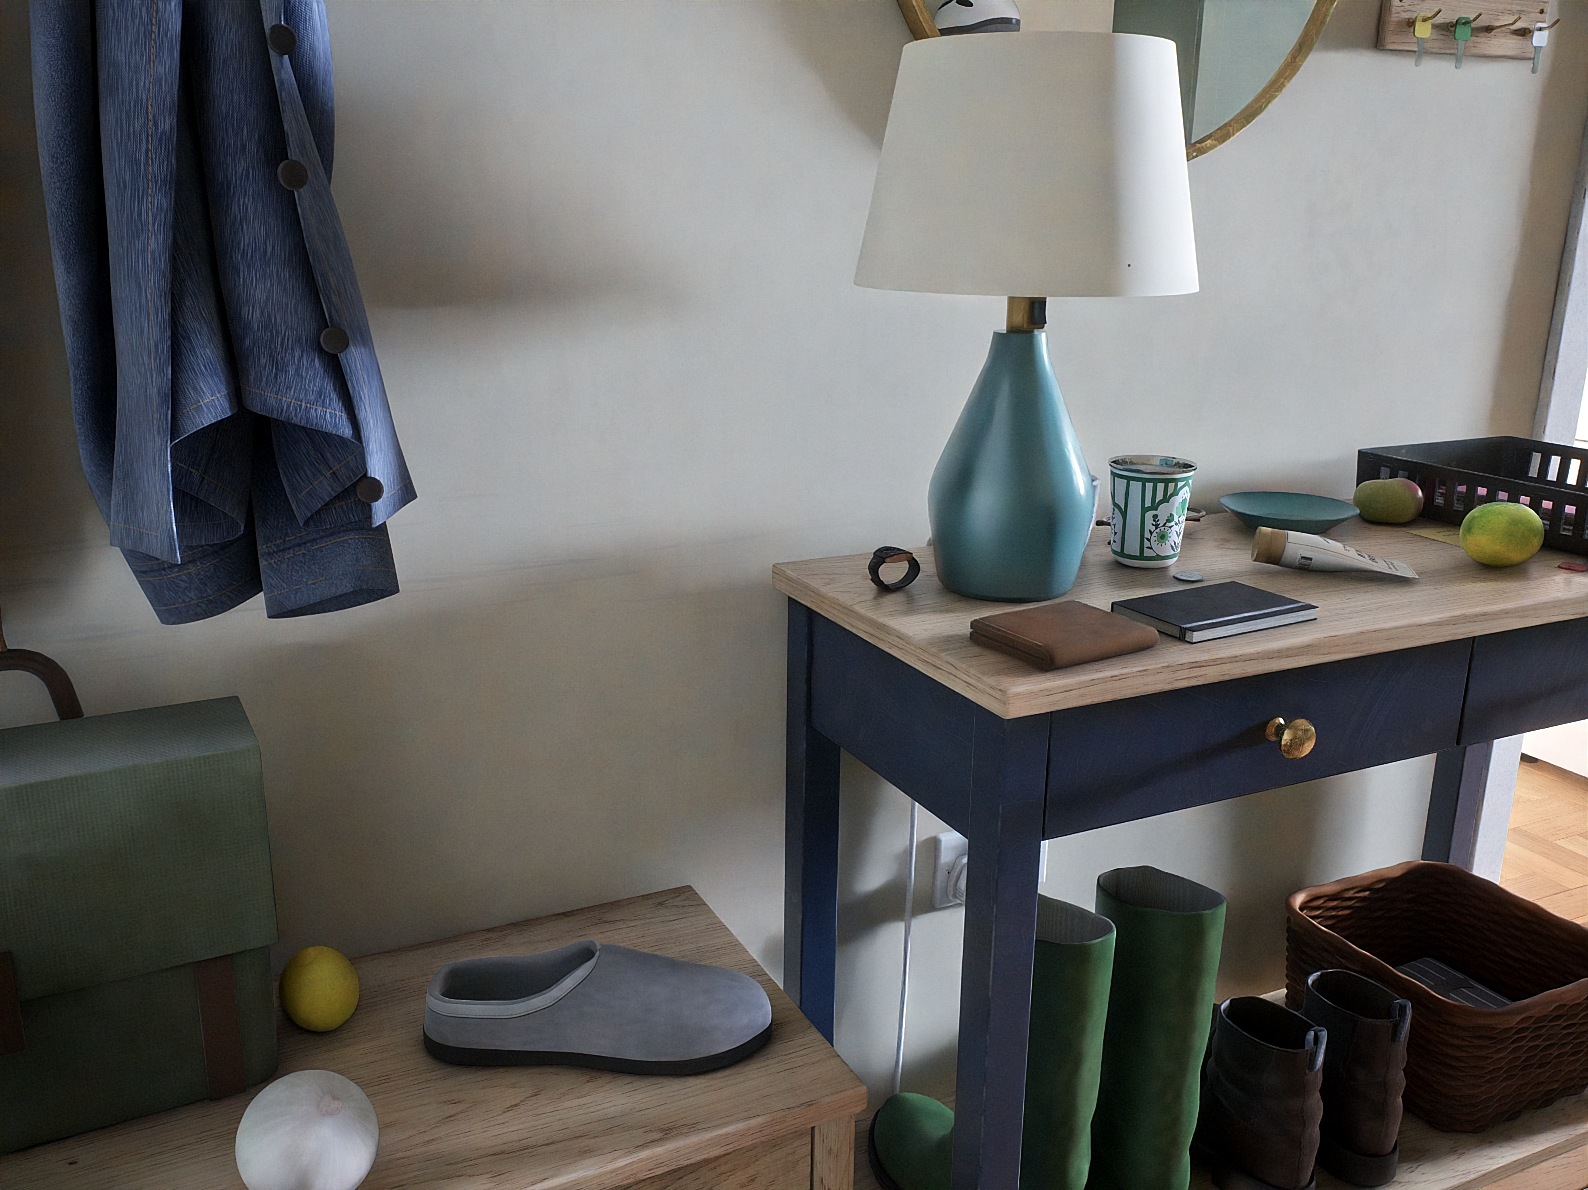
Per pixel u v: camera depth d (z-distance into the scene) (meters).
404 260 1.086
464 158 1.087
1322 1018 1.402
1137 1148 1.256
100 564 1.046
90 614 1.052
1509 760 1.857
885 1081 1.533
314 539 1.005
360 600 1.057
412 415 1.120
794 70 1.188
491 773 1.230
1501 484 1.397
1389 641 1.113
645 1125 0.996
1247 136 1.420
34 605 1.034
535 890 1.279
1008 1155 1.099
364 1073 1.052
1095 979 1.138
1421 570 1.277
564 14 1.093
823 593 1.189
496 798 1.238
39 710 1.054
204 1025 0.998
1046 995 1.141
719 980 1.085
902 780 1.142
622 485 1.215
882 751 1.168
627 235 1.160
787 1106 1.018
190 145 0.891
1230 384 1.495
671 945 1.235
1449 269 1.596
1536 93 1.584
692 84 1.152
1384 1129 1.380
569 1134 0.986
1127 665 1.004
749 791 1.356
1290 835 1.727
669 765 1.308
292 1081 0.910
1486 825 1.871
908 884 1.458
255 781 0.964
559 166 1.121
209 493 0.949
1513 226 1.624
